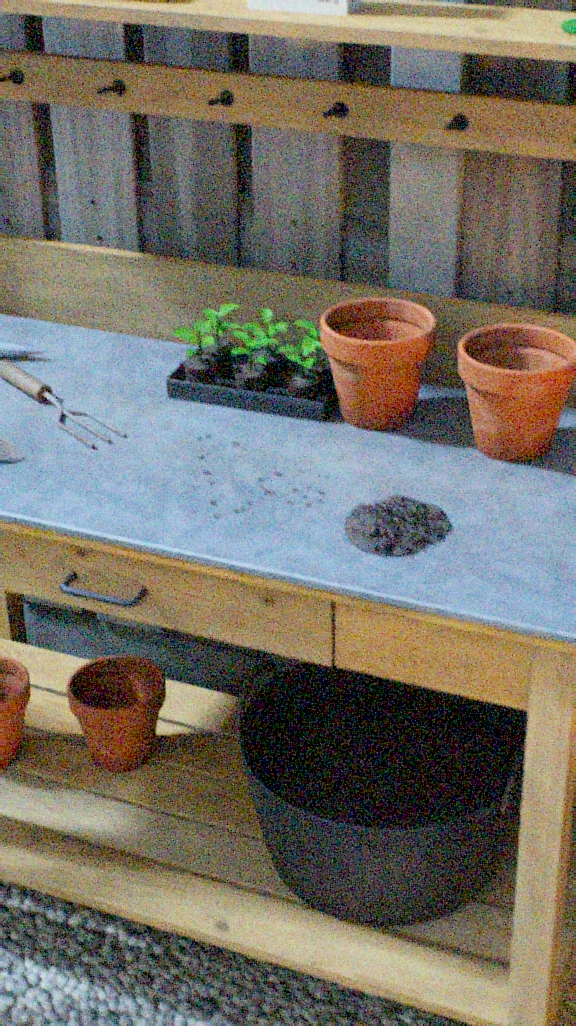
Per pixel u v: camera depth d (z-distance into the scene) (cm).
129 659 260.1
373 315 222.4
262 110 223.3
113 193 249.4
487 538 193.0
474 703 244.3
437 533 192.8
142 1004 243.4
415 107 214.2
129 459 212.1
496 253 228.5
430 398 226.5
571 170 222.1
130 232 251.5
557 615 178.4
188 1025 239.7
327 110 219.4
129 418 222.6
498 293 231.3
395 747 236.4
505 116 209.8
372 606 184.1
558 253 226.3
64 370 236.7
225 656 286.0
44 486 206.1
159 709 252.6
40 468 210.4
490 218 226.4
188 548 192.2
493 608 179.8
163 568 196.1
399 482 205.4
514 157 220.9
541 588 183.2
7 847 241.9
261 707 239.6
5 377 232.1
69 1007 243.1
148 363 238.4
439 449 213.1
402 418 218.0
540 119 208.1
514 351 213.7
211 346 232.2
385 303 221.5
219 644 284.3
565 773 186.1
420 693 248.7
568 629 175.9
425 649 186.5
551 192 221.1
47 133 253.2
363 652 190.4
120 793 252.3
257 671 234.9
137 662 259.9
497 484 204.5
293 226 239.5
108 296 248.4
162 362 238.6
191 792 252.2
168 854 239.9
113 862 238.6
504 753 234.6
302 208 237.5
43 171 254.7
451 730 240.7
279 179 236.8
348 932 225.4
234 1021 240.2
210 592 194.9
